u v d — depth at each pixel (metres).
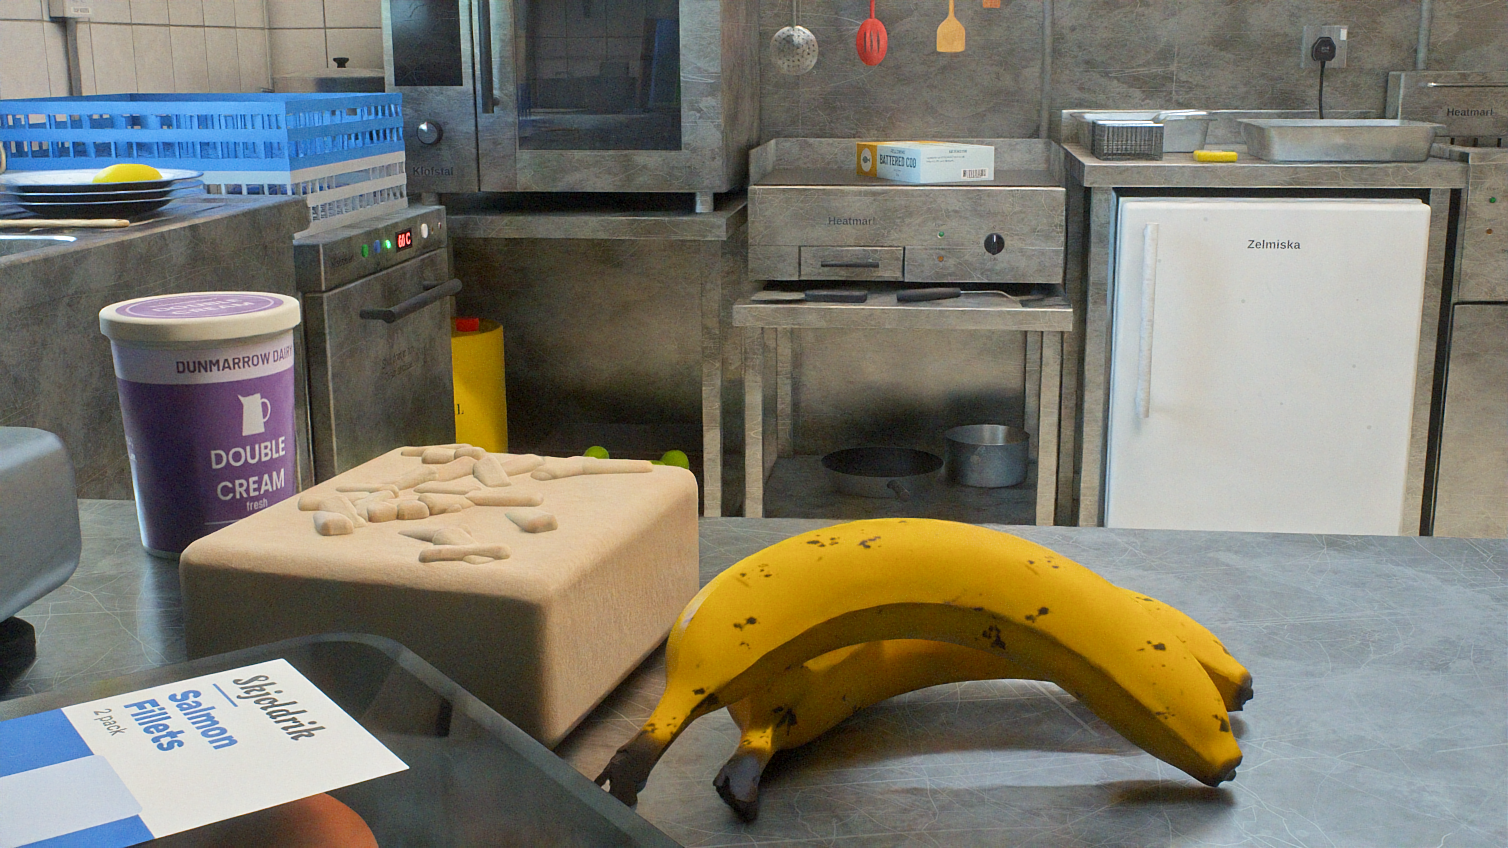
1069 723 0.473
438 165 2.971
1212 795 0.427
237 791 0.325
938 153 3.097
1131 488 2.887
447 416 2.879
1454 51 3.317
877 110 3.475
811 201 3.039
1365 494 2.842
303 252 2.288
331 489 0.523
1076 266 3.434
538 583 0.437
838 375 3.618
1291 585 0.594
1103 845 0.400
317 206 2.416
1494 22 3.296
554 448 3.540
